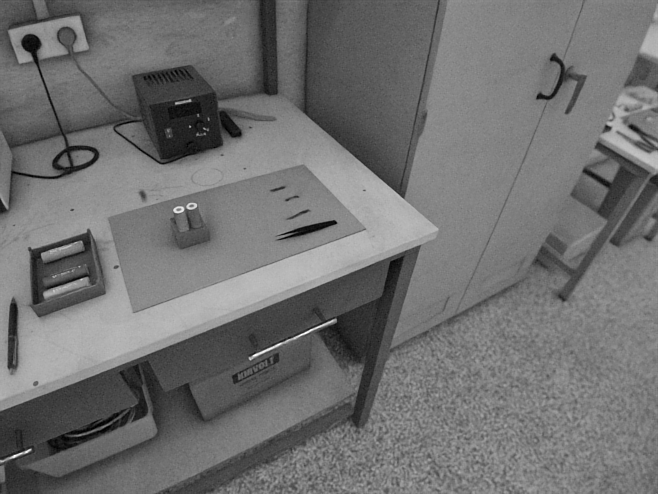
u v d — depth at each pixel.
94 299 0.560
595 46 0.944
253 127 0.960
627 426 1.337
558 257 1.743
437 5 0.665
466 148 0.937
